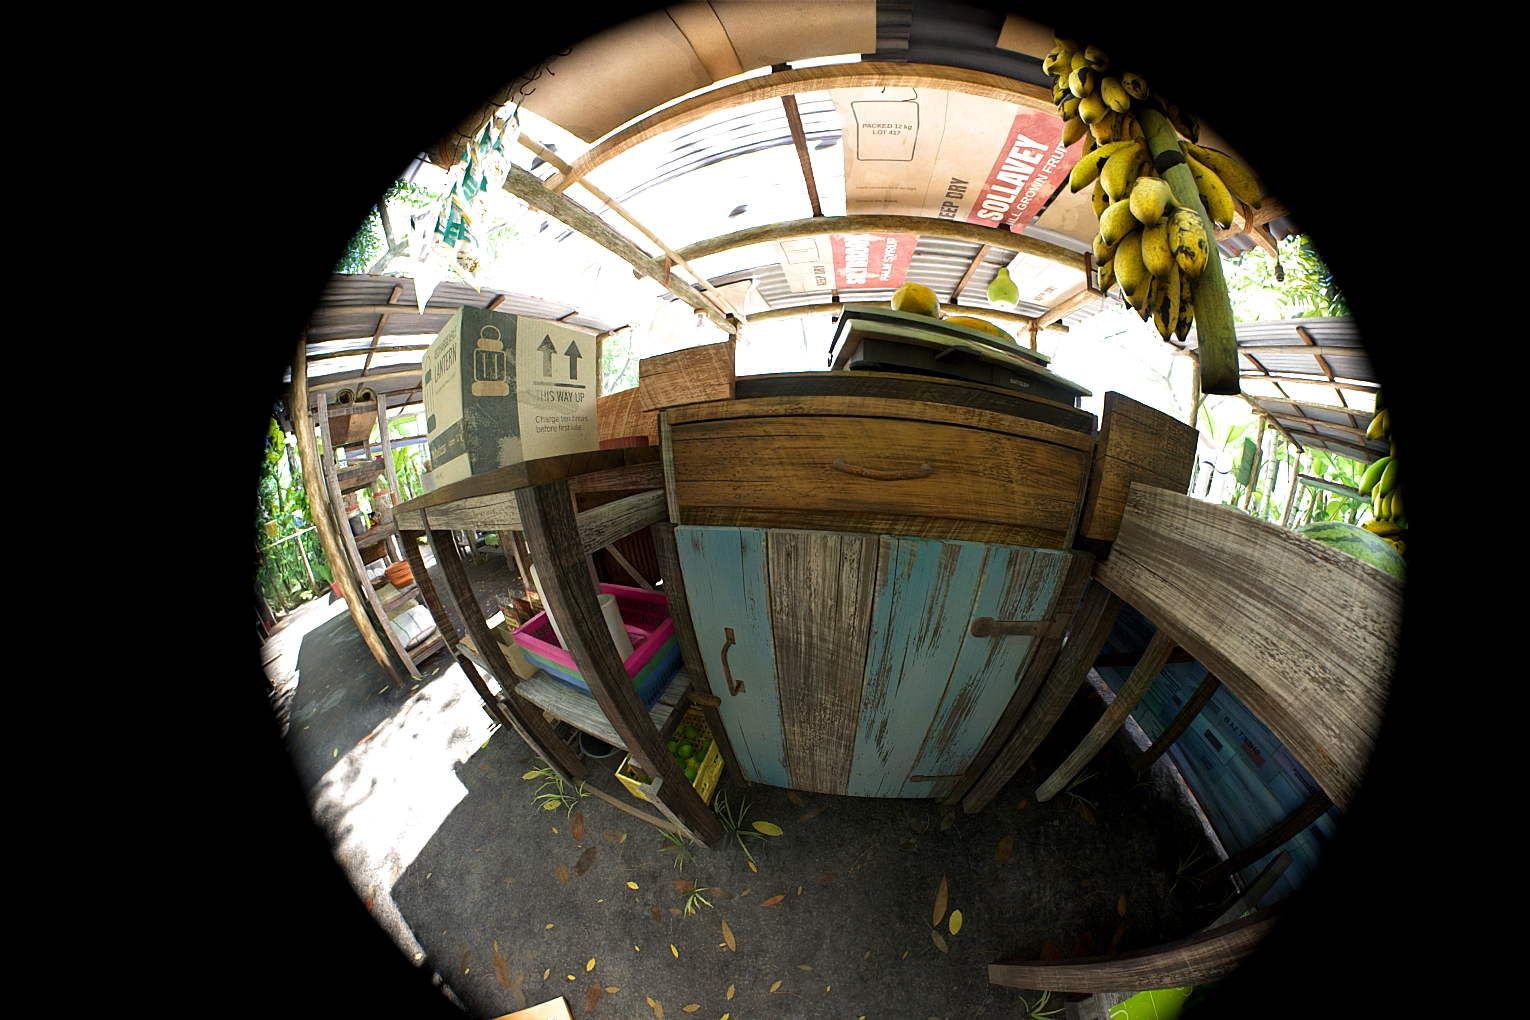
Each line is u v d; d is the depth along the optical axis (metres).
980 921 0.352
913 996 0.208
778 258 0.987
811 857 0.561
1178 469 0.244
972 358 0.290
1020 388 0.344
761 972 0.265
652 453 0.396
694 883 0.447
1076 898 0.321
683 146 0.284
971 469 0.328
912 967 0.275
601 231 0.431
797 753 0.593
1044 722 0.457
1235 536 0.121
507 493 0.206
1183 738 0.501
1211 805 0.295
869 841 0.606
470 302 0.582
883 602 0.406
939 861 0.530
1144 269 0.083
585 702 0.500
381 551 0.721
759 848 0.573
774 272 1.148
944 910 0.399
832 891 0.472
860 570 0.390
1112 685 0.968
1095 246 0.106
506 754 0.584
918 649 0.433
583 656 0.284
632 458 0.353
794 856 0.561
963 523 0.369
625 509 0.349
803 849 0.582
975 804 0.626
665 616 0.689
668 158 0.314
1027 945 0.257
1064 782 0.578
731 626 0.454
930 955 0.297
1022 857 0.486
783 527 0.399
